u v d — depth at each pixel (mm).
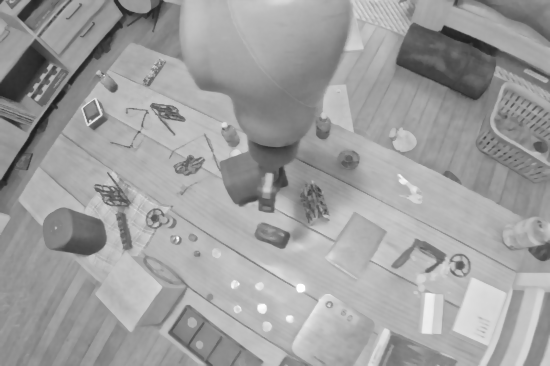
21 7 1412
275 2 207
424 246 646
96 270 796
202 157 853
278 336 682
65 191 897
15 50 1568
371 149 797
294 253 740
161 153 885
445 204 722
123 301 603
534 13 1105
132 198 848
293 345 655
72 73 1961
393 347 600
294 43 221
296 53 227
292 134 335
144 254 794
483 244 676
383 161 782
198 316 699
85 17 1799
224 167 724
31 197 913
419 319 646
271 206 436
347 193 769
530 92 1285
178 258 776
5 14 1448
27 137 1840
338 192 773
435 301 633
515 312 1207
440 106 1596
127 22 2202
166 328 721
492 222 688
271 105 279
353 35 928
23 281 1616
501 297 624
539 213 1329
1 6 1459
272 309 704
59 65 1981
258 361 648
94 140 942
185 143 883
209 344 692
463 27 1457
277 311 701
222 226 787
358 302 682
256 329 694
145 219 823
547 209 1327
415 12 1561
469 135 1518
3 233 1751
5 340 1506
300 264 729
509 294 654
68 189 897
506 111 1529
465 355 602
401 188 752
